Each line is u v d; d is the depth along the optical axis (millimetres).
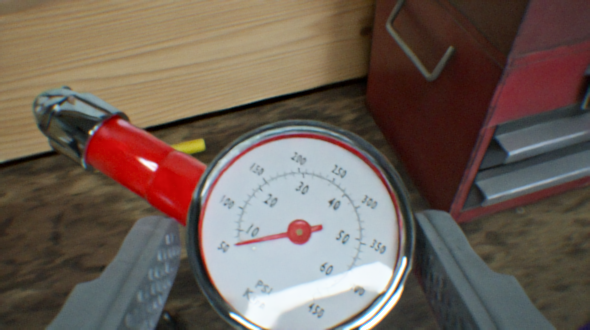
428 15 396
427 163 471
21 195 539
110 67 513
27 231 505
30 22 450
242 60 558
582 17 301
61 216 516
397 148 538
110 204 524
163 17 487
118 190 537
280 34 546
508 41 304
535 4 280
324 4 533
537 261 449
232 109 661
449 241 114
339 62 604
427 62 419
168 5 479
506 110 353
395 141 539
